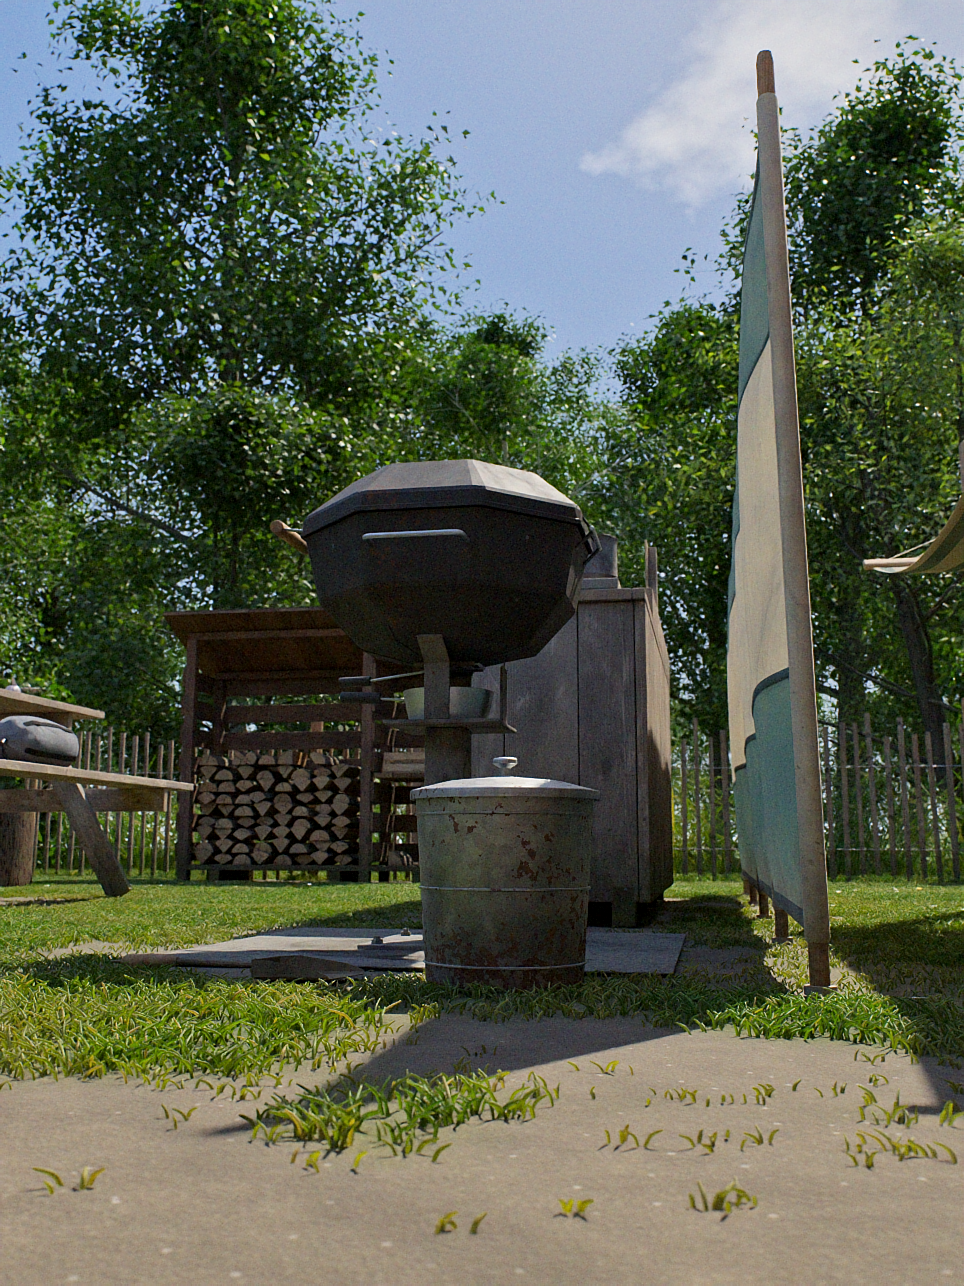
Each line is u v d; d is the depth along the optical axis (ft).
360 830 22.424
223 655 24.484
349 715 24.482
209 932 8.397
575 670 10.331
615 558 12.161
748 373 6.644
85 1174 2.262
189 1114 2.855
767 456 6.104
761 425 6.152
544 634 7.920
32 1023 4.072
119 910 11.437
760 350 6.333
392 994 5.128
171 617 23.428
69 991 5.217
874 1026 4.232
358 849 23.564
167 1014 4.478
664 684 14.263
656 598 12.788
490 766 10.333
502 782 5.420
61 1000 4.487
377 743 24.274
